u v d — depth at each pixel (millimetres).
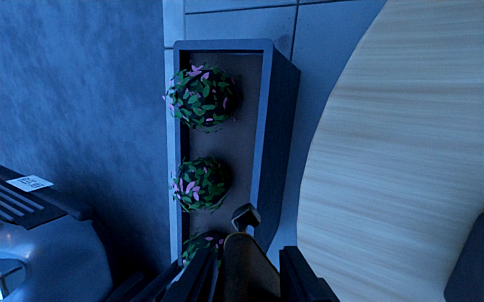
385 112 175
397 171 181
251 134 636
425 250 186
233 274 73
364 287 217
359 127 186
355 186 198
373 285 213
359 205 201
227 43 557
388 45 164
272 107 612
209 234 741
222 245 719
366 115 181
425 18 152
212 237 727
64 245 1230
